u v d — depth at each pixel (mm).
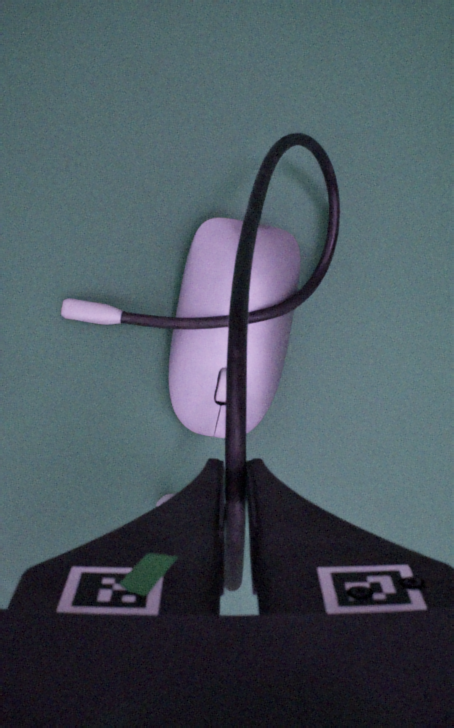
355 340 445
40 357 421
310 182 436
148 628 127
